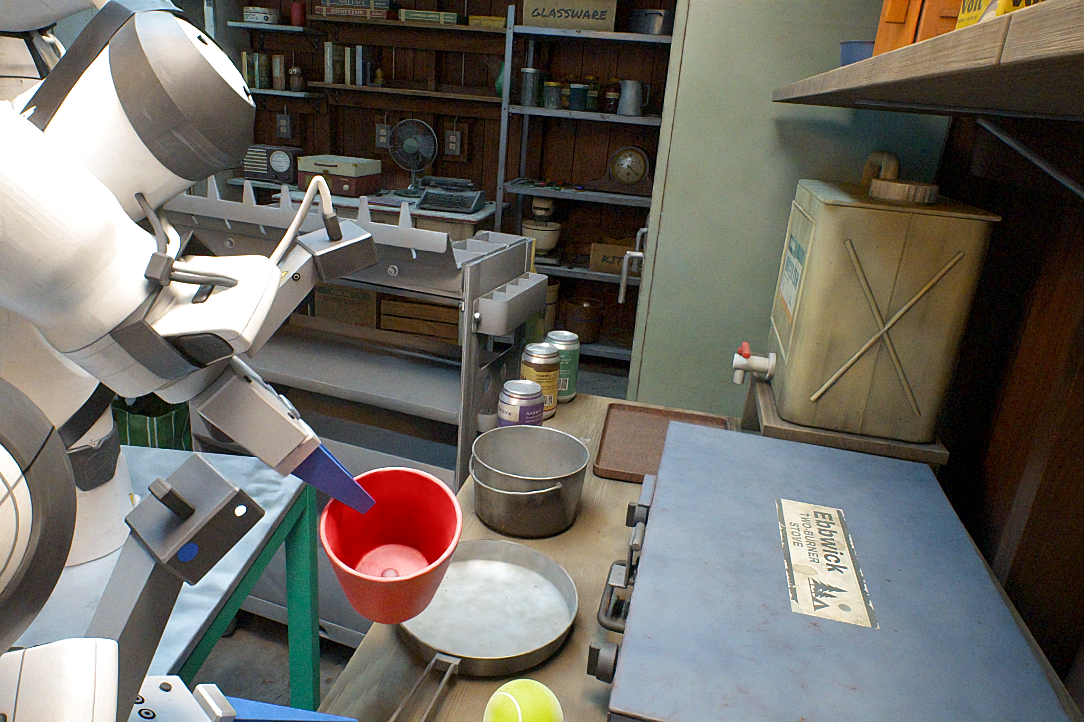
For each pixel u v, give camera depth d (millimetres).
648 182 3618
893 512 805
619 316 4275
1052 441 753
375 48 4101
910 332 919
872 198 936
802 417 980
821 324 939
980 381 1166
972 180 1238
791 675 557
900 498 837
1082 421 739
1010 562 801
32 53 588
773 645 587
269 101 4206
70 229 390
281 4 4136
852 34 1178
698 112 1260
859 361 943
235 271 448
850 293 920
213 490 323
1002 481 1046
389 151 3957
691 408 1424
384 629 751
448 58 4034
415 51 4061
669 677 545
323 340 1810
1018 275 1088
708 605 628
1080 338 728
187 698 386
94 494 872
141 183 459
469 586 824
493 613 785
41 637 756
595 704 680
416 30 3919
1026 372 1022
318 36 4033
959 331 912
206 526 314
